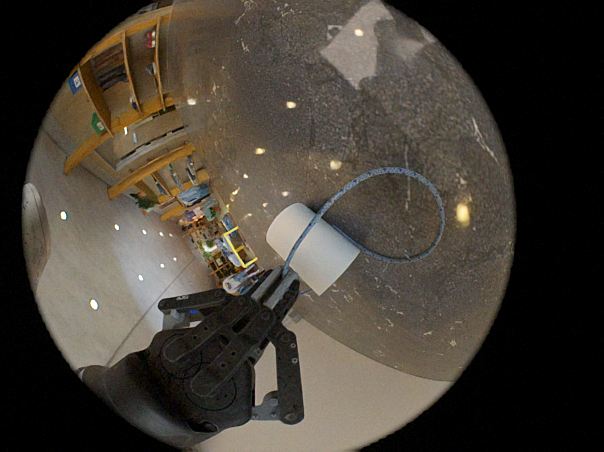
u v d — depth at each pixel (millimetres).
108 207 1628
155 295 1941
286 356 58
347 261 111
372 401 91
